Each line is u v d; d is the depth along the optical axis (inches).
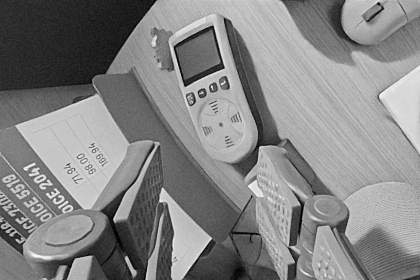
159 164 2.13
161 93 6.33
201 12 6.26
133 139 4.63
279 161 3.26
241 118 6.60
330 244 2.08
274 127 8.27
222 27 5.75
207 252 6.28
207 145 6.30
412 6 7.44
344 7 7.21
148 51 5.70
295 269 3.04
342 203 2.83
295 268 3.03
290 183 2.83
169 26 5.85
